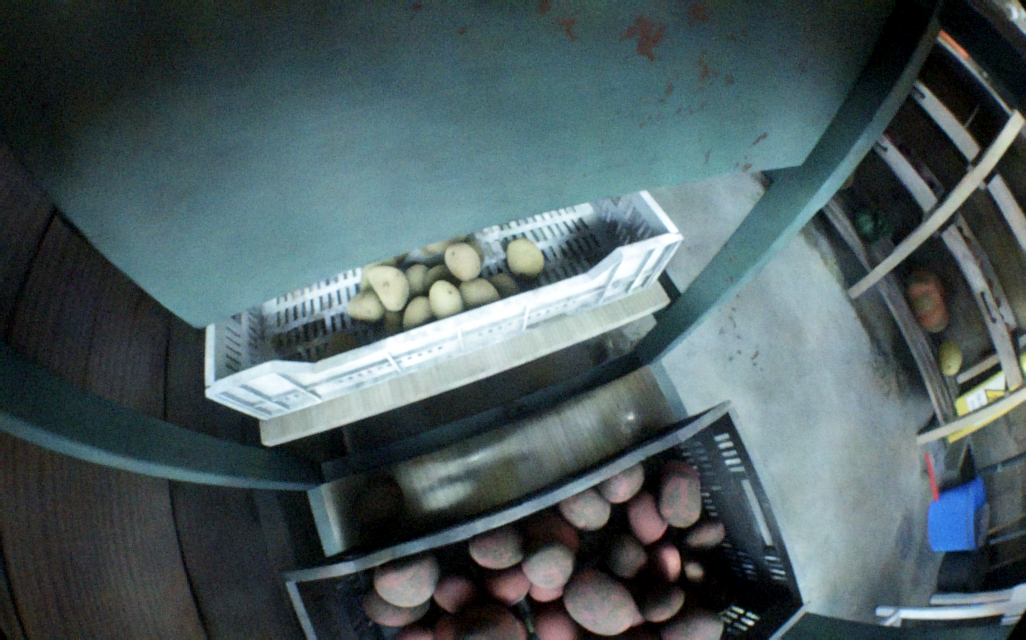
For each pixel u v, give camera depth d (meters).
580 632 0.279
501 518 0.297
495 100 0.088
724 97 0.112
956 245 0.470
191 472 0.189
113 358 0.177
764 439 0.755
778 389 0.823
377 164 0.092
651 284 0.414
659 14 0.074
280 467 0.334
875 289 1.042
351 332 0.371
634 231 0.397
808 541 0.599
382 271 0.345
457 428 0.484
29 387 0.057
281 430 0.325
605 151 0.122
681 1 0.070
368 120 0.079
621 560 0.331
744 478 0.306
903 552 0.487
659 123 0.117
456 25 0.065
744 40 0.086
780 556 0.249
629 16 0.073
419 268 0.375
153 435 0.160
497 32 0.070
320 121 0.072
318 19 0.050
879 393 0.804
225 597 0.189
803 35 0.084
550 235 0.447
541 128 0.103
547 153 0.114
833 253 1.115
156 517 0.163
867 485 0.650
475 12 0.063
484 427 0.487
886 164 0.900
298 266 0.112
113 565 0.090
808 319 0.943
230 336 0.291
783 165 0.180
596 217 0.466
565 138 0.110
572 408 0.485
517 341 0.390
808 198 0.197
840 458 0.707
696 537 0.352
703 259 1.033
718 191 1.213
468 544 0.380
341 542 0.377
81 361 0.136
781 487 0.686
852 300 0.997
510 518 0.297
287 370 0.259
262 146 0.070
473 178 0.112
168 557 0.152
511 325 0.371
